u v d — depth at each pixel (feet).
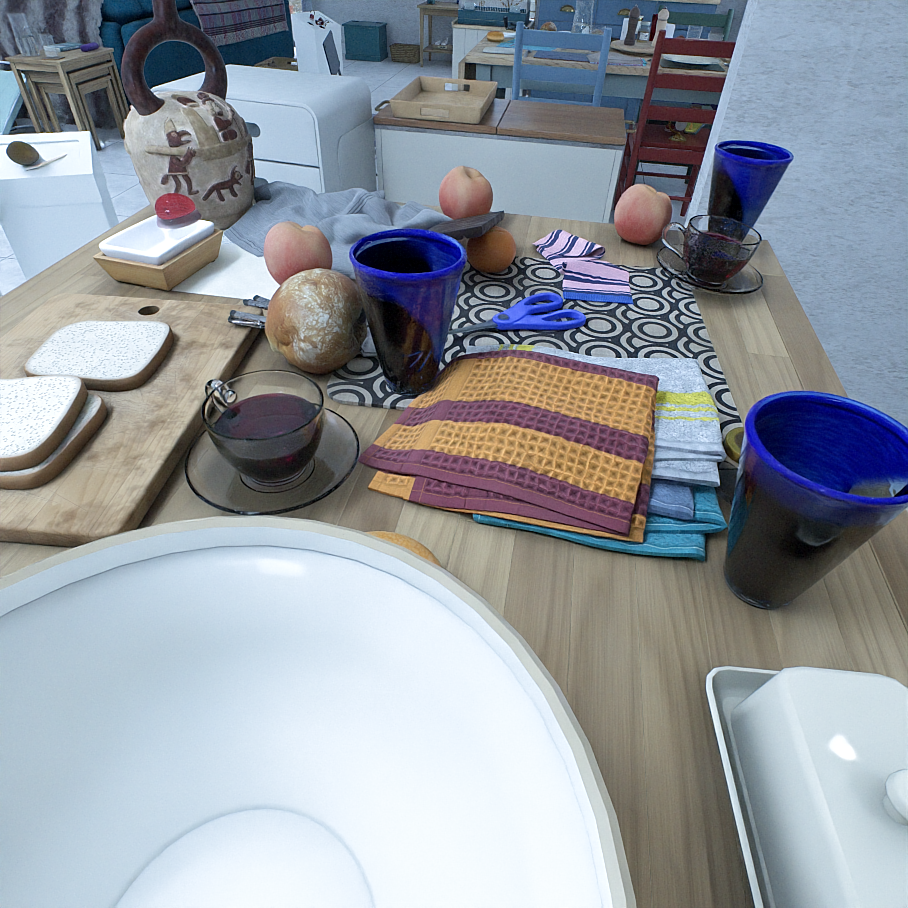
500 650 0.809
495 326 2.226
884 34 4.742
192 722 1.008
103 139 13.951
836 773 0.927
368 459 1.706
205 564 0.939
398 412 1.887
